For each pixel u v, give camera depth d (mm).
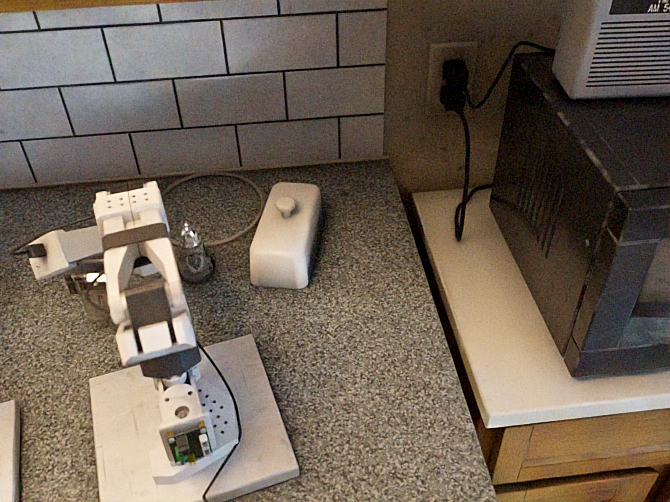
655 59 723
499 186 969
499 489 923
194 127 959
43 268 590
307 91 941
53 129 932
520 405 765
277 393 692
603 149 683
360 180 987
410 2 882
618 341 738
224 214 929
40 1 534
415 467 624
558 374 798
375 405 679
